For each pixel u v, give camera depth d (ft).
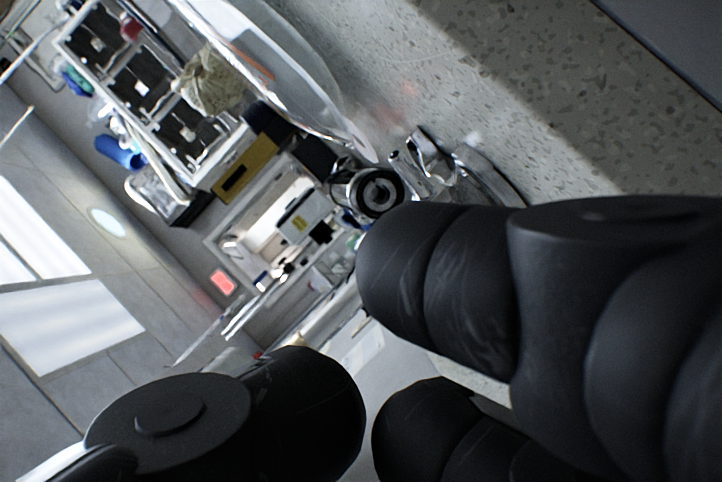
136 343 10.225
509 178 0.641
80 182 15.452
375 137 1.100
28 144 14.551
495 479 0.178
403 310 0.184
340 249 15.816
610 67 0.448
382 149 1.147
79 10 14.591
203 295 16.027
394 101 0.768
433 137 0.759
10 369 6.959
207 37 0.929
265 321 16.225
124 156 15.397
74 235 12.032
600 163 0.450
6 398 6.498
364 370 2.527
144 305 11.976
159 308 12.522
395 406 0.233
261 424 0.227
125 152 15.398
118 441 0.209
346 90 0.959
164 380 0.260
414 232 0.185
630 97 0.445
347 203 1.408
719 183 0.435
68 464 0.194
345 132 0.913
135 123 13.968
